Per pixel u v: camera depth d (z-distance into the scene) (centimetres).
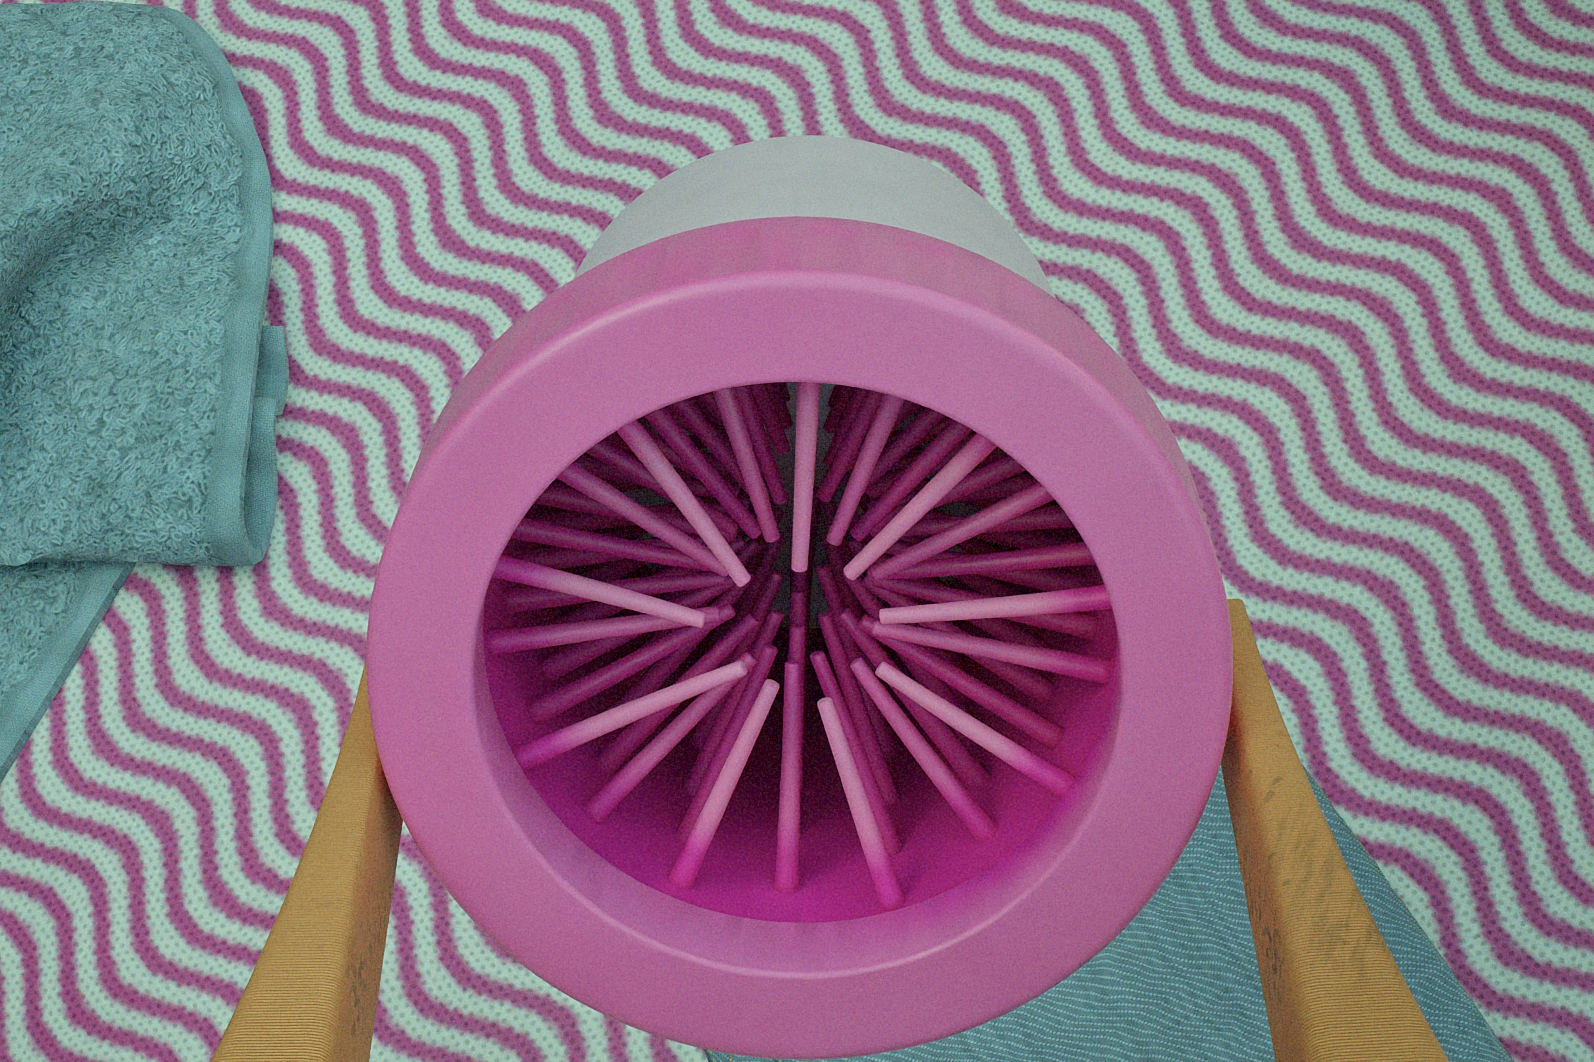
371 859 28.4
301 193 74.6
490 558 28.0
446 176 73.7
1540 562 61.1
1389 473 63.1
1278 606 62.2
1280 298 66.0
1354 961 24.9
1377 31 69.1
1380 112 67.9
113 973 64.5
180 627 68.8
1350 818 59.3
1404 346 64.6
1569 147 66.1
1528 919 57.2
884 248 27.7
